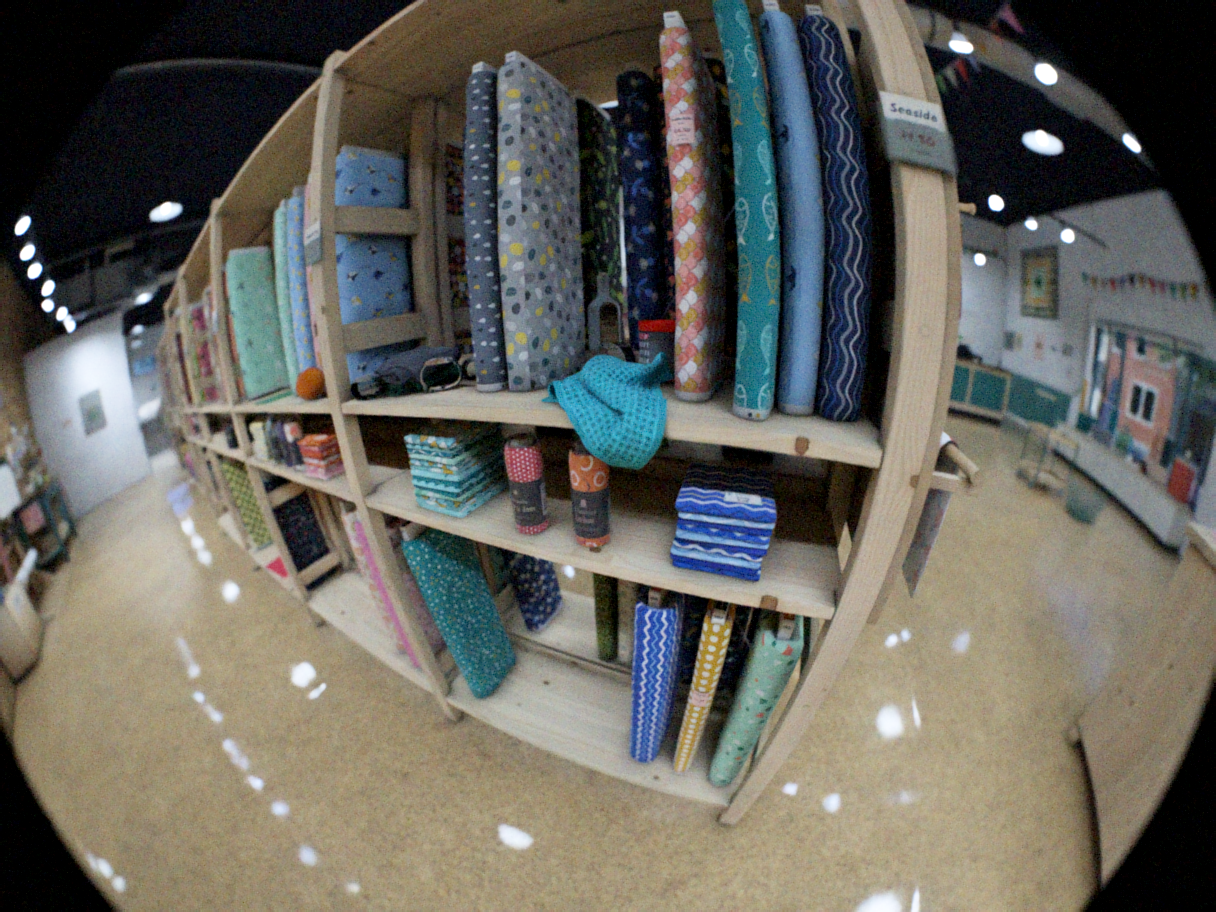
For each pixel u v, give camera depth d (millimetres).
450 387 653
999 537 1722
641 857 691
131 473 3389
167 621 1229
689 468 547
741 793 649
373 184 584
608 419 423
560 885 621
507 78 340
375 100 489
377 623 1284
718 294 469
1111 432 2041
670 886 607
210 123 1294
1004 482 2440
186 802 491
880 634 1282
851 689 1083
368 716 1055
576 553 541
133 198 1373
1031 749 567
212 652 1146
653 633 613
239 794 631
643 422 403
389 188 624
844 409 391
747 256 328
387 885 546
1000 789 520
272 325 1000
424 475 628
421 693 1176
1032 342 3948
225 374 921
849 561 393
